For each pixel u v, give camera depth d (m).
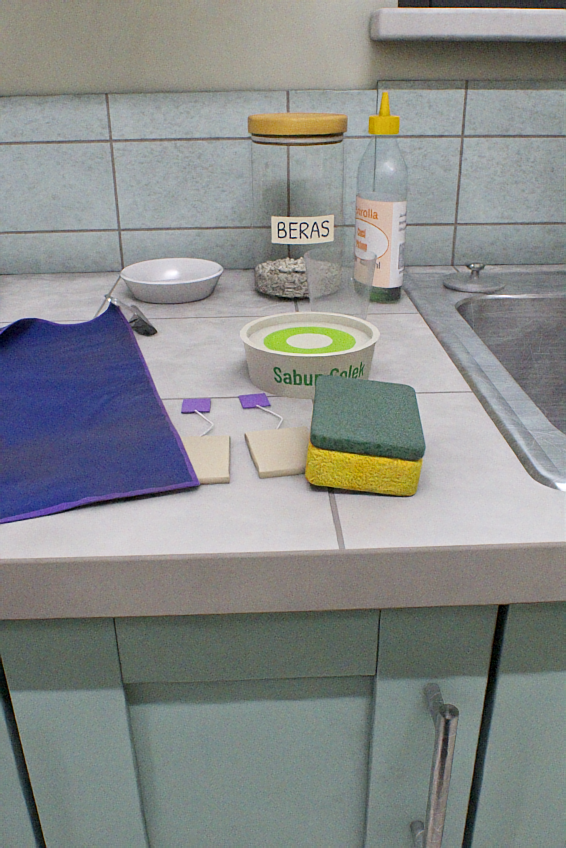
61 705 0.462
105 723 0.470
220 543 0.392
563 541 0.390
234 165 0.867
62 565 0.382
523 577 0.397
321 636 0.447
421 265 0.925
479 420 0.524
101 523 0.410
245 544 0.391
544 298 0.801
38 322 0.692
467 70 0.840
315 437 0.420
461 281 0.822
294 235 0.752
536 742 0.493
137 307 0.747
